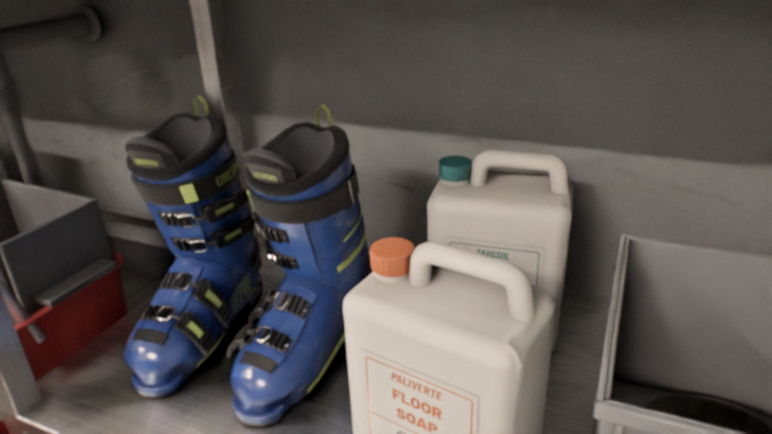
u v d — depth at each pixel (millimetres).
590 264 1005
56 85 1343
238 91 1146
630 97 868
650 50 831
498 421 535
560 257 768
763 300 669
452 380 543
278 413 746
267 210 716
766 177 840
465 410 548
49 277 888
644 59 839
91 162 1406
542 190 793
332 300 803
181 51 1161
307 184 691
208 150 776
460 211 779
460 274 614
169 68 1191
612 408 463
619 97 874
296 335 758
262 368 729
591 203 959
